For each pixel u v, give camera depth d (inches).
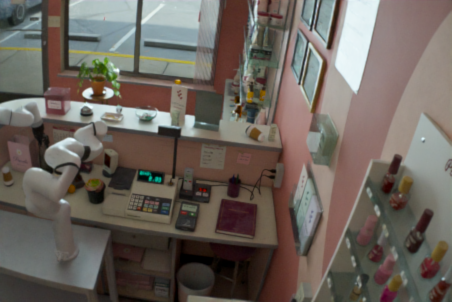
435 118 24.99
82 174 84.91
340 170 45.37
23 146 77.82
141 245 75.33
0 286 72.45
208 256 103.05
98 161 88.82
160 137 85.11
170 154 87.20
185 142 85.55
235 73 151.10
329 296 35.87
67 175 50.57
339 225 42.85
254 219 78.34
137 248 86.56
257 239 74.49
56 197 49.28
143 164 88.78
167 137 83.25
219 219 76.99
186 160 87.86
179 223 73.95
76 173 53.09
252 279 94.22
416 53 28.55
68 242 62.81
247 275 103.57
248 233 74.37
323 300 36.20
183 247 101.64
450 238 19.93
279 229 76.49
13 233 66.33
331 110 51.99
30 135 85.63
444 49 23.91
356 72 43.04
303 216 56.46
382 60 35.83
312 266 50.49
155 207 75.16
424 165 24.95
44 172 50.24
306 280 52.05
